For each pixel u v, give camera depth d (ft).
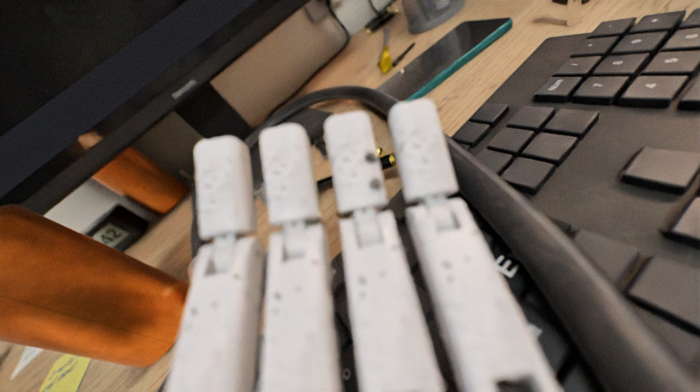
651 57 0.434
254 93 1.698
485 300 0.173
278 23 1.045
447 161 0.229
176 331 0.661
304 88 1.627
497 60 0.750
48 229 0.526
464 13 1.099
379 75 1.134
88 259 0.554
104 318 0.554
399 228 0.471
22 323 0.476
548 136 0.415
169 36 0.878
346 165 0.230
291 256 0.223
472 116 0.539
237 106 1.673
